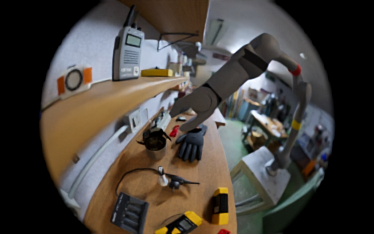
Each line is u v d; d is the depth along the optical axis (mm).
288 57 77
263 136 1675
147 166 304
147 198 192
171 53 629
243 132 2347
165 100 802
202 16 164
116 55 93
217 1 287
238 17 473
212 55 2310
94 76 119
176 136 501
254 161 362
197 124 198
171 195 221
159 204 184
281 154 242
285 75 1447
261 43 87
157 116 620
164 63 558
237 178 652
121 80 122
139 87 77
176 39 434
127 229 60
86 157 115
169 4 99
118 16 67
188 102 191
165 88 158
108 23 60
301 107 119
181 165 339
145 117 477
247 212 234
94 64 104
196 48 778
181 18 191
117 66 103
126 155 295
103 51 110
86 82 57
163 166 321
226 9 396
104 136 195
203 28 258
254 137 1595
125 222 81
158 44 372
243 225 365
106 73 157
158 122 511
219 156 403
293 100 2313
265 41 78
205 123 681
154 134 383
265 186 218
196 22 214
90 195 78
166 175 287
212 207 188
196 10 132
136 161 310
